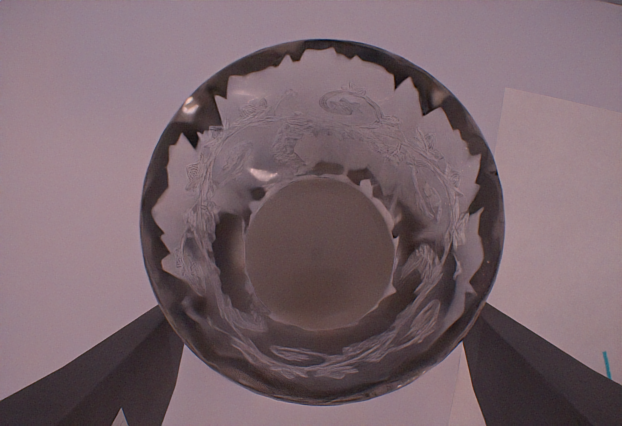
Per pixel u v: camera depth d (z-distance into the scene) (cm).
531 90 20.4
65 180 20.9
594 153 19.7
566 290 18.9
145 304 19.8
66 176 20.9
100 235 20.4
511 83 20.5
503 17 21.0
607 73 20.3
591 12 20.8
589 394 7.8
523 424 9.1
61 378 8.7
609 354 18.4
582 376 8.3
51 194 20.8
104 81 21.5
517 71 20.6
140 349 9.9
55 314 19.9
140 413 10.0
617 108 20.0
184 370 19.2
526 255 19.2
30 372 19.5
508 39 20.8
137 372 9.8
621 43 20.5
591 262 19.0
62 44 22.0
